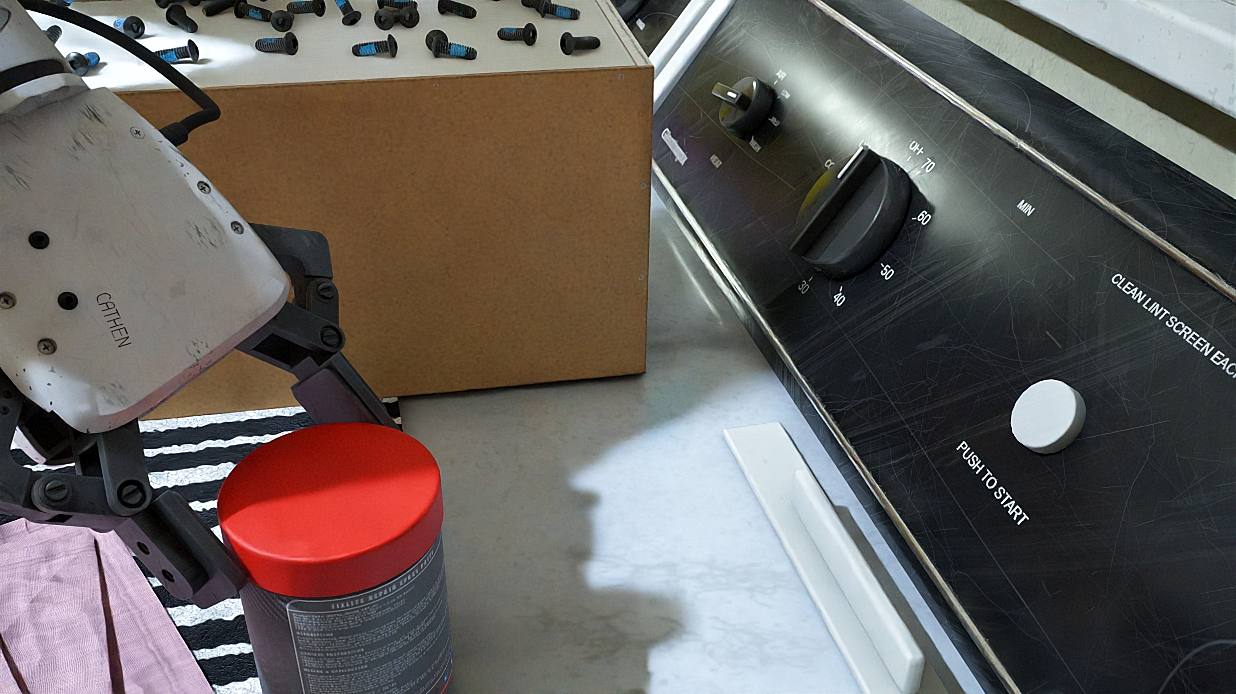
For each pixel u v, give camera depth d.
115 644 0.453
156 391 0.366
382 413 0.425
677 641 0.466
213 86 0.505
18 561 0.488
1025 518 0.452
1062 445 0.450
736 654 0.460
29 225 0.353
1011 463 0.469
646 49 0.942
